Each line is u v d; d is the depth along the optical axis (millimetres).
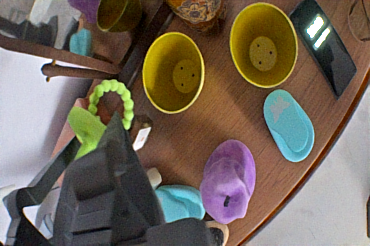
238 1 337
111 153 70
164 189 384
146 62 329
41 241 85
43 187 101
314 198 318
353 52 259
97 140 131
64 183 126
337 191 298
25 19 171
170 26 385
